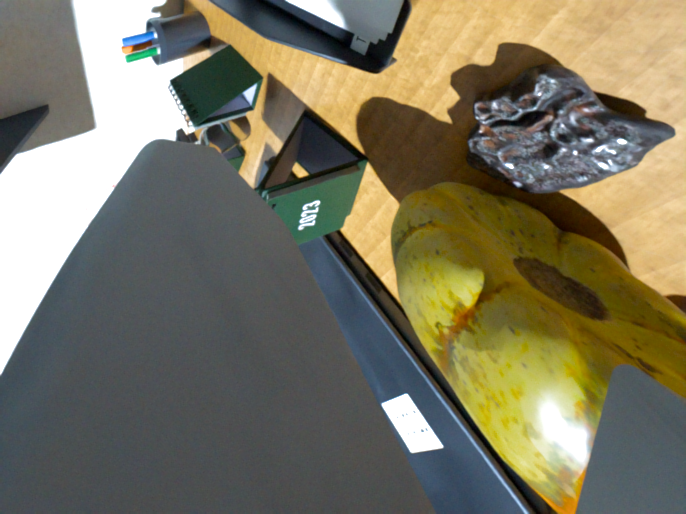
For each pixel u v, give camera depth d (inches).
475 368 3.35
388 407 7.53
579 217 4.40
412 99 6.41
